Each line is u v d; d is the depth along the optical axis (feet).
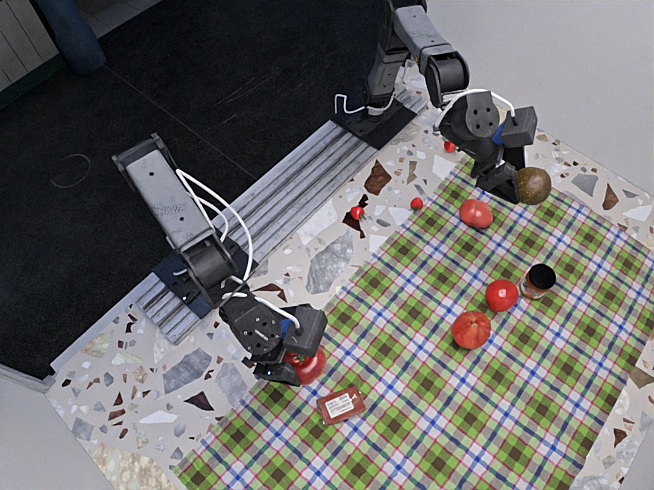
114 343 3.360
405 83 4.759
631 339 3.287
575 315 3.404
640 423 2.970
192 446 2.982
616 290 3.500
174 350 3.330
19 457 2.129
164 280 3.461
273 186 3.924
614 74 3.474
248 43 8.910
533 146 4.290
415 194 4.017
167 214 2.135
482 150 2.512
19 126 7.917
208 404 3.127
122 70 8.608
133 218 6.803
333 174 3.979
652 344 3.262
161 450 2.967
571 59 3.659
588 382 3.137
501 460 2.894
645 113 3.501
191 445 2.985
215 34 9.101
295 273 3.642
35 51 8.095
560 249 3.704
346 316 3.447
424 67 2.567
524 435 2.970
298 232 3.837
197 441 2.999
